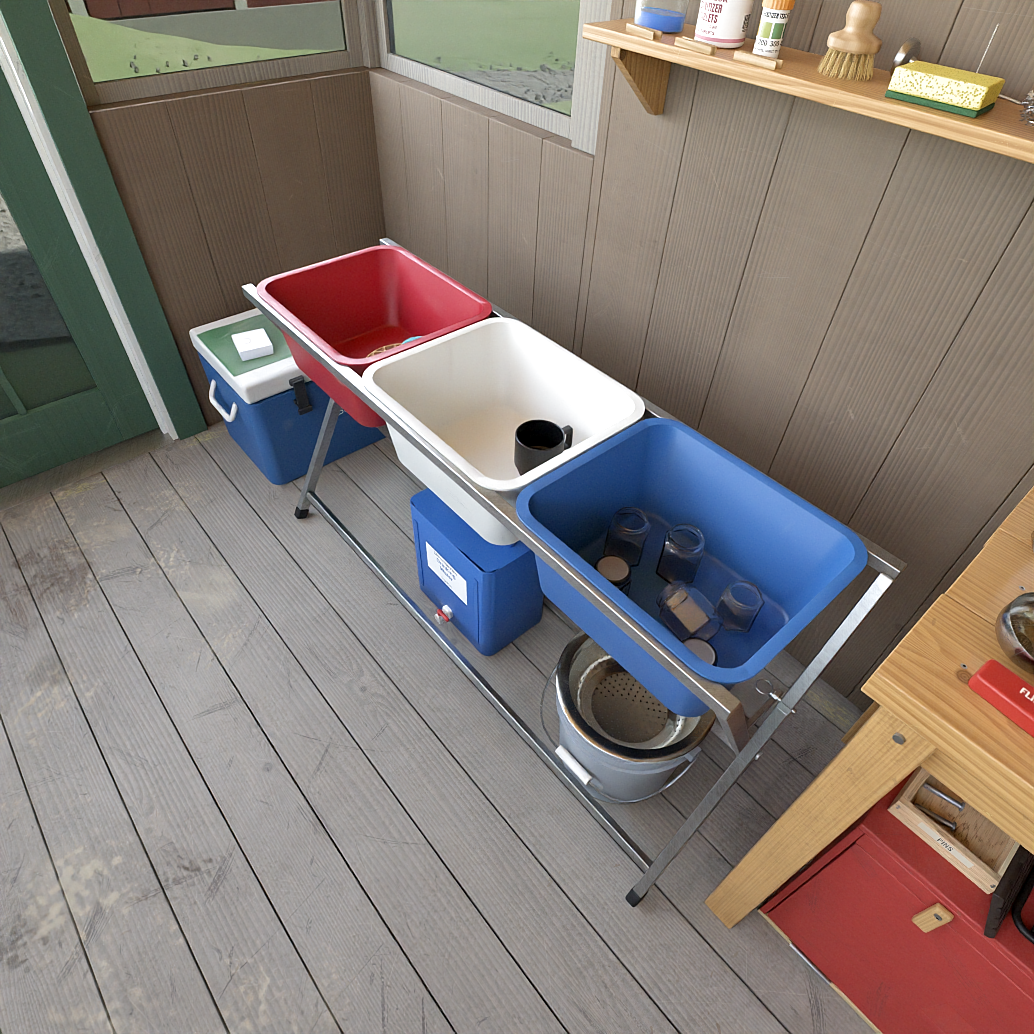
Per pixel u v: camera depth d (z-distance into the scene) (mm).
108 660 1505
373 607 1641
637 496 1144
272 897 1185
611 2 1188
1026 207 860
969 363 999
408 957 1132
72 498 1857
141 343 1803
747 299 1241
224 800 1300
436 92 1674
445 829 1281
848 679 1486
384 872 1223
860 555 883
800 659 1575
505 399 1364
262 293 1307
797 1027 1084
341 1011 1073
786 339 1218
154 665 1501
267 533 1797
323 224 1975
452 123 1645
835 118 985
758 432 1364
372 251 1462
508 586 1407
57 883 1183
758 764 1400
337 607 1637
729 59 905
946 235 945
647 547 1115
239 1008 1069
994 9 793
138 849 1230
